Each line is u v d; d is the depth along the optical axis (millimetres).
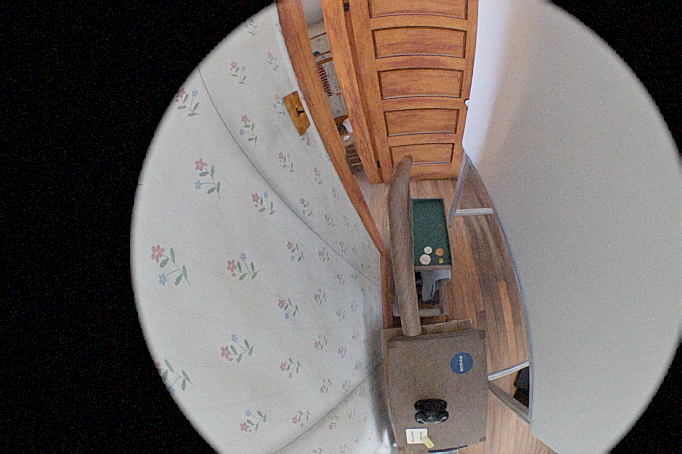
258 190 172
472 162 688
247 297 141
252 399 74
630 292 83
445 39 422
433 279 450
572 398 131
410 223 398
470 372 484
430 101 918
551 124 196
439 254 375
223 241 109
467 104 888
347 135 1553
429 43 462
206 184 71
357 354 488
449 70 666
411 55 554
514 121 311
